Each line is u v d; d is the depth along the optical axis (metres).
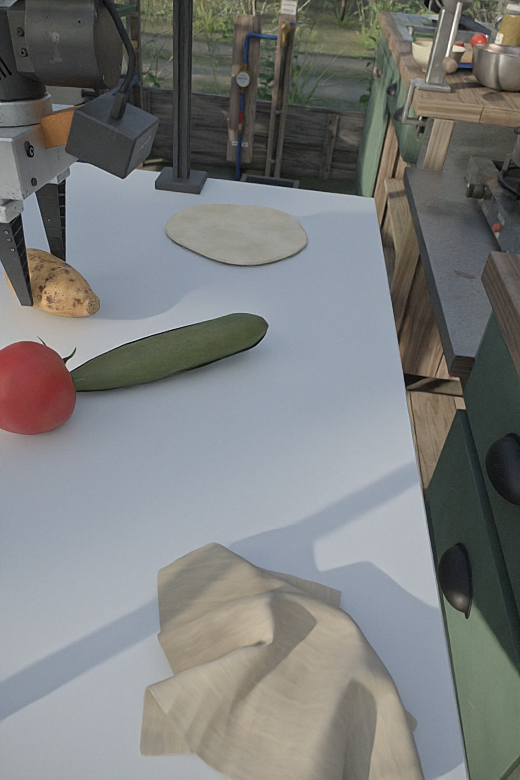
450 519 0.829
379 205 2.522
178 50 0.715
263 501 0.387
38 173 0.447
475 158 1.424
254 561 0.350
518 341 0.621
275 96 3.181
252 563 0.349
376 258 0.690
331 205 0.810
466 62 1.811
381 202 2.514
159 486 0.389
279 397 0.473
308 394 0.479
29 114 0.434
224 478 0.399
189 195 0.793
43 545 0.346
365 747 0.266
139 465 0.402
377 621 0.326
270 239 0.689
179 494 0.385
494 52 1.518
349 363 0.518
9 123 0.430
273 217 0.741
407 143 1.692
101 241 0.662
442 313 0.955
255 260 0.645
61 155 0.482
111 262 0.626
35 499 0.372
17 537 0.349
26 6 0.393
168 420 0.440
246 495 0.389
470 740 0.654
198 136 3.589
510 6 1.954
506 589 0.631
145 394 0.461
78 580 0.330
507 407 0.679
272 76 4.208
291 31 2.995
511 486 0.601
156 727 0.273
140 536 0.357
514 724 0.557
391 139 2.362
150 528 0.362
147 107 3.502
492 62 1.533
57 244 0.547
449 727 0.286
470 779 0.663
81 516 0.364
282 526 0.372
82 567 0.337
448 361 0.882
